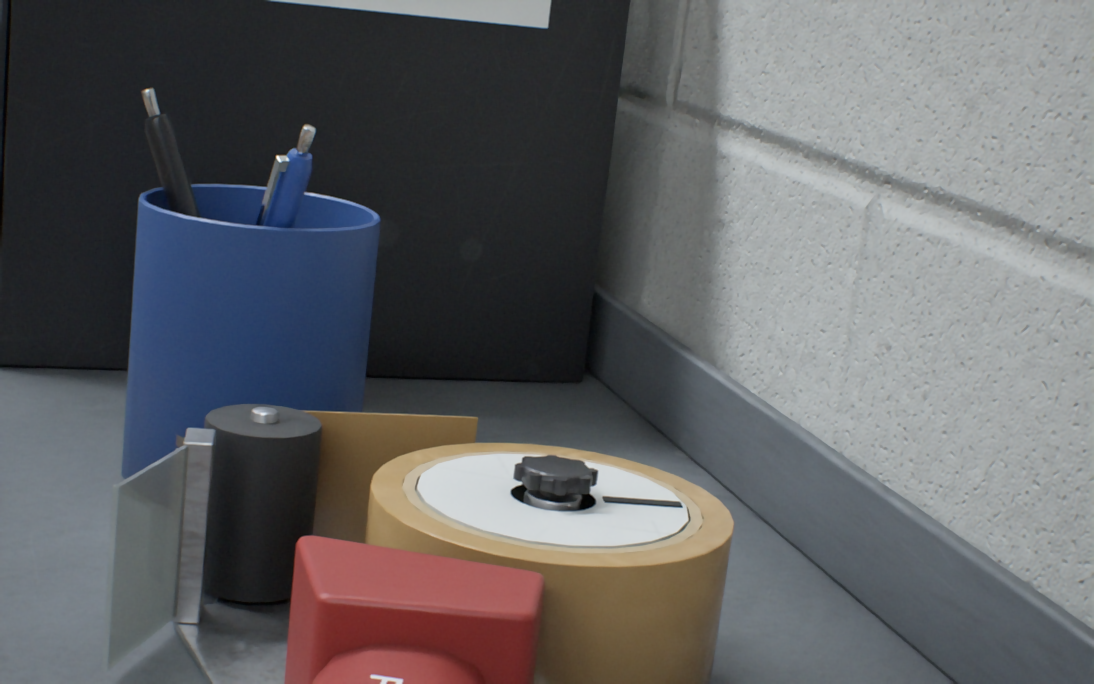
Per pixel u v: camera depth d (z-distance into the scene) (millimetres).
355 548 408
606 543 441
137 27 700
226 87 718
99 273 721
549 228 779
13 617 481
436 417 536
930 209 565
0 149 696
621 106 845
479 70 750
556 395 780
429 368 779
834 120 632
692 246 754
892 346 585
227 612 496
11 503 567
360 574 393
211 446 473
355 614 379
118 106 706
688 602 444
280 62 722
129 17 698
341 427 529
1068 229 493
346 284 575
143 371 578
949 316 552
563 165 773
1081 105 490
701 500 486
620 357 787
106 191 713
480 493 468
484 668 384
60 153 704
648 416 752
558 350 796
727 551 460
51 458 616
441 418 536
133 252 723
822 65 643
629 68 836
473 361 784
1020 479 511
